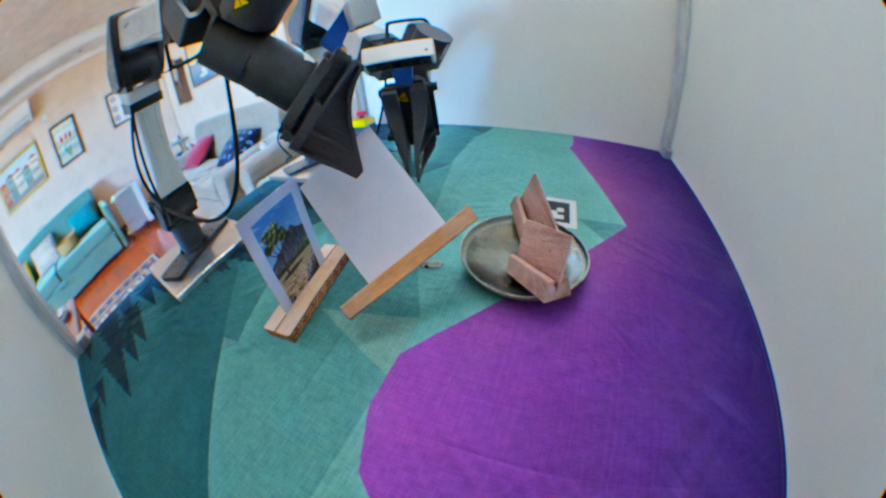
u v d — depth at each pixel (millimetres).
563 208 502
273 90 207
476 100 889
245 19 145
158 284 419
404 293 374
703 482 141
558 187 566
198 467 183
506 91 833
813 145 145
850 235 92
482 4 682
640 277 354
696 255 373
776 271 228
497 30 720
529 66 756
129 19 149
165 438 198
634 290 338
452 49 806
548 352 288
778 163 226
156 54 239
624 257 389
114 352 281
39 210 1173
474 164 678
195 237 450
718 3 289
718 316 278
